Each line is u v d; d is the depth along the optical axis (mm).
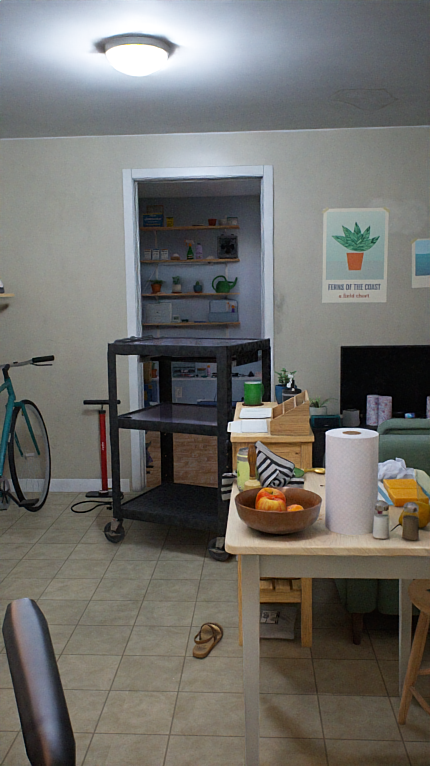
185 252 7359
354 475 1639
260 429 2607
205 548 3643
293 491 1785
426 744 2056
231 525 1738
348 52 2956
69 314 4588
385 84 3426
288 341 4521
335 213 4400
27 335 4624
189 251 7217
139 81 3311
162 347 3445
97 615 2906
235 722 2172
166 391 4121
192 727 2151
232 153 4394
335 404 4334
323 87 3457
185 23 2609
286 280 4472
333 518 1677
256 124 4197
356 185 4371
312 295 4474
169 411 3841
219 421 3353
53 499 4558
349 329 4486
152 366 7446
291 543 1608
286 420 2516
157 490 4023
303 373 4541
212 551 3488
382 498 1936
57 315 4594
